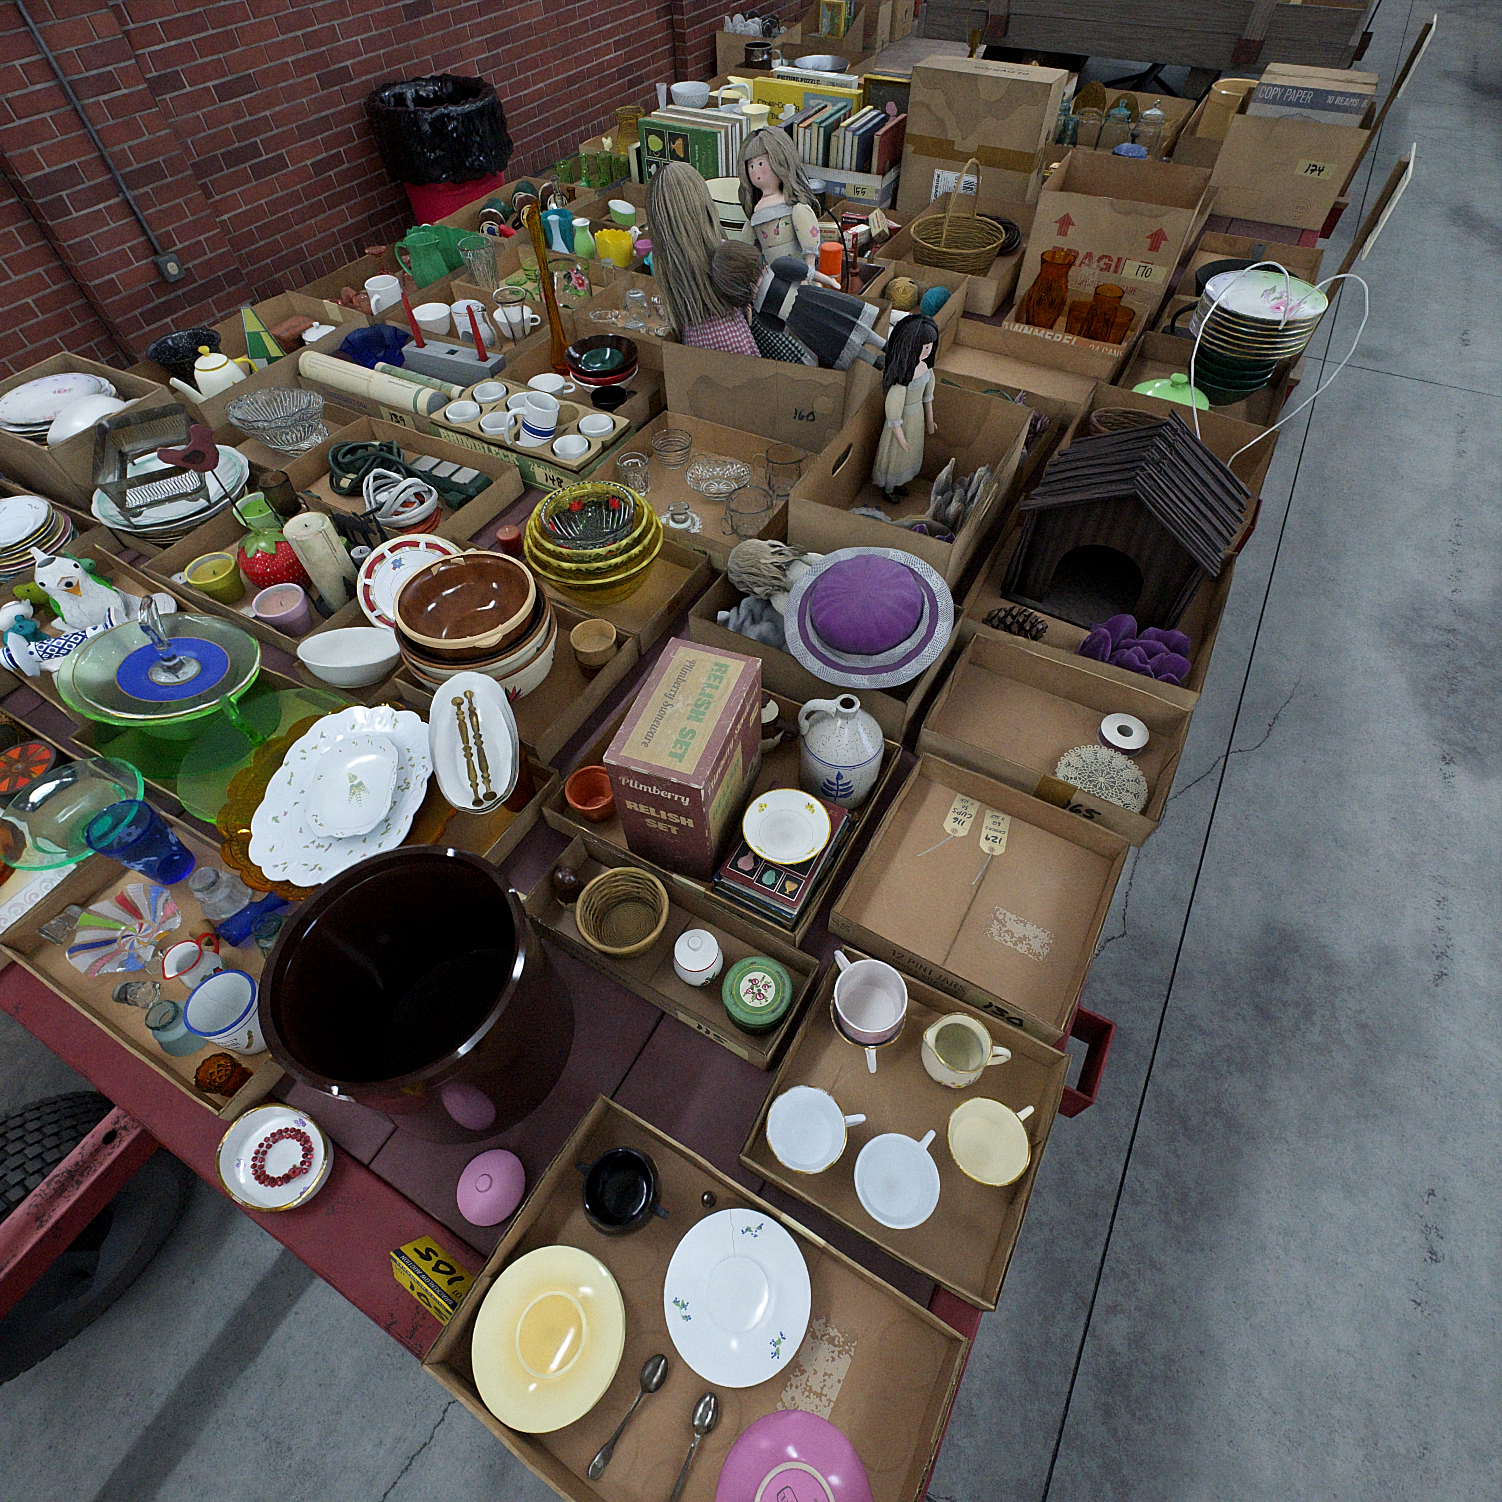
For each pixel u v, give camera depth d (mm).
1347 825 2001
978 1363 1366
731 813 1046
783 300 1417
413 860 807
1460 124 5211
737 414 1613
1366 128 2204
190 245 3184
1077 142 2773
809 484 1300
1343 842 1971
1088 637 1222
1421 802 2038
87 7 2654
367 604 1302
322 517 1277
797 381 1508
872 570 1071
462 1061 682
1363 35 3646
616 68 4884
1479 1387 1334
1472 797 2044
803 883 972
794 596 1161
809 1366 745
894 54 6534
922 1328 761
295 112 3414
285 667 1318
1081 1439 1304
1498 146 4947
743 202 1593
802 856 969
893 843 1081
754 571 1187
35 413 1570
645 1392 728
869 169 2451
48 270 2905
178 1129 885
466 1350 757
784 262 1372
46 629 1379
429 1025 939
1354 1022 1704
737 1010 896
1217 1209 1498
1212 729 2195
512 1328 749
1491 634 2395
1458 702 2237
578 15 4488
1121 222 1828
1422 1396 1328
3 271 2800
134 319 3115
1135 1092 1627
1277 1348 1370
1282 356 1570
